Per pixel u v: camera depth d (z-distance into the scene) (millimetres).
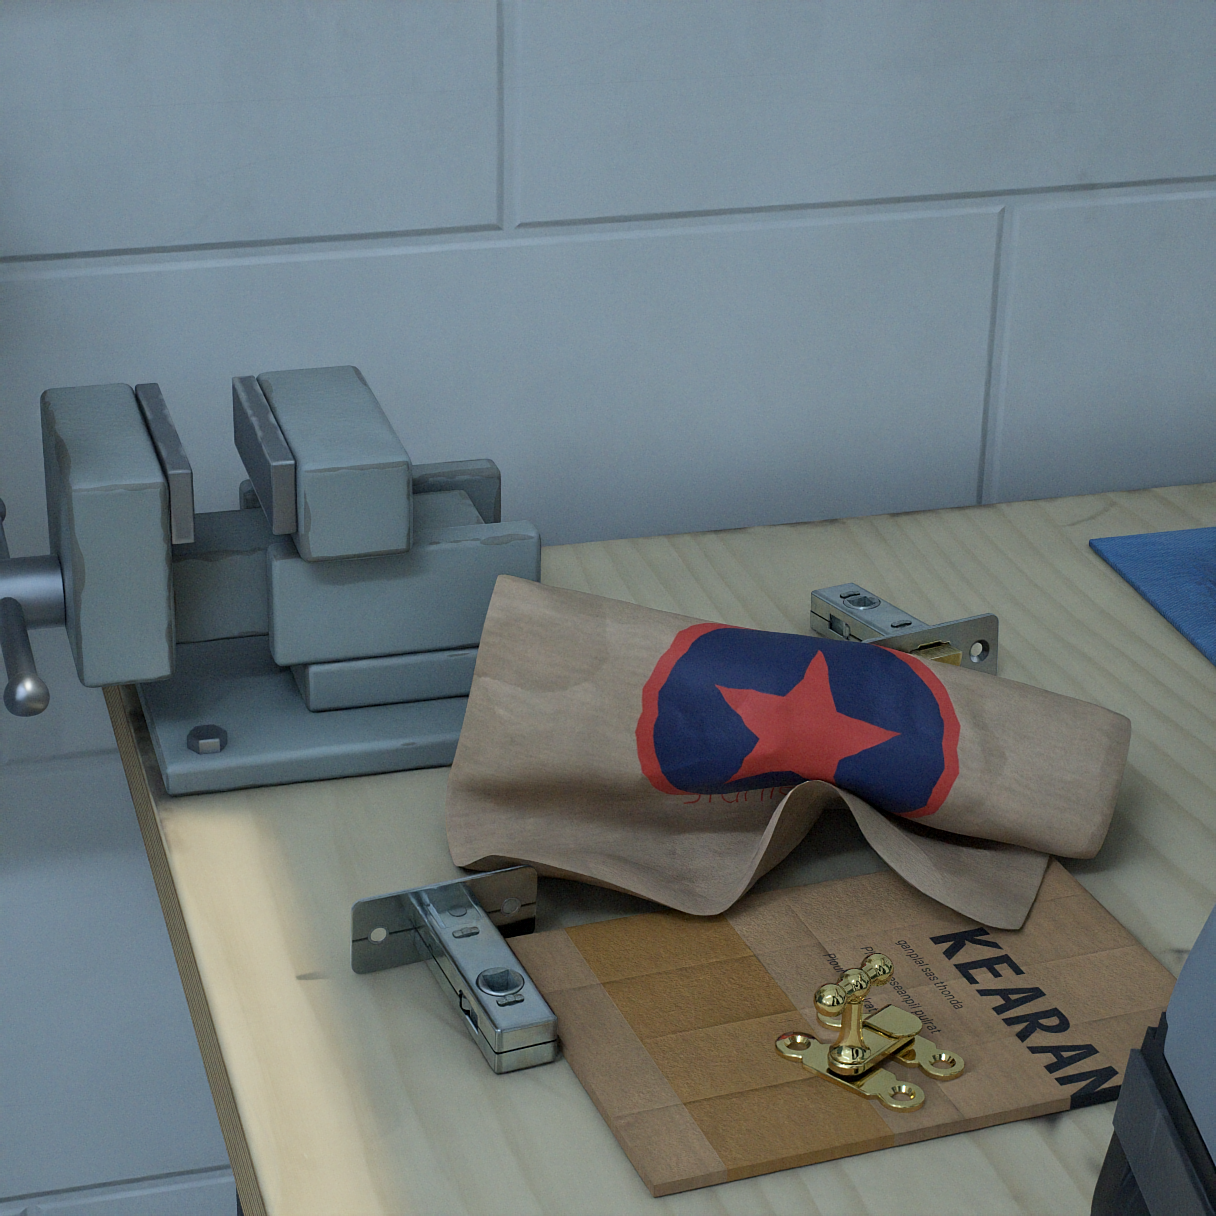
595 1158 773
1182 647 1061
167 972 1203
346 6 1058
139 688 998
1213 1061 494
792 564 1121
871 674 895
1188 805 953
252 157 1071
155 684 993
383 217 1094
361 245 1096
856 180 1140
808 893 889
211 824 931
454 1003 829
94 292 1076
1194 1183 494
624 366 1146
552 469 1156
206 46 1050
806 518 1196
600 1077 799
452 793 916
